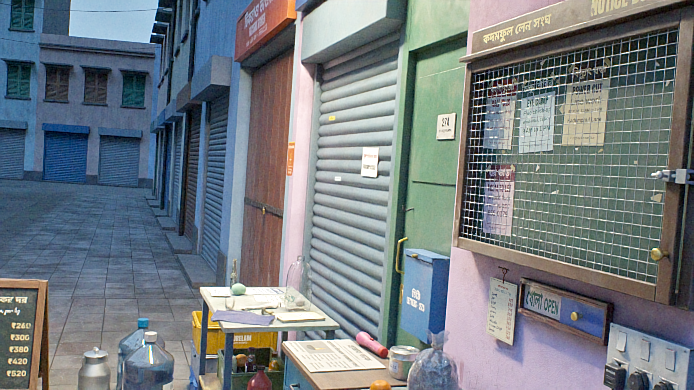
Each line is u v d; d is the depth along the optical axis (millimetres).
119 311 5609
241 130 6313
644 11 1259
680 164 1179
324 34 3592
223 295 3085
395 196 2784
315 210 4053
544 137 1657
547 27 1606
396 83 2977
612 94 1433
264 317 2684
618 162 1405
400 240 2723
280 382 2989
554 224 1602
